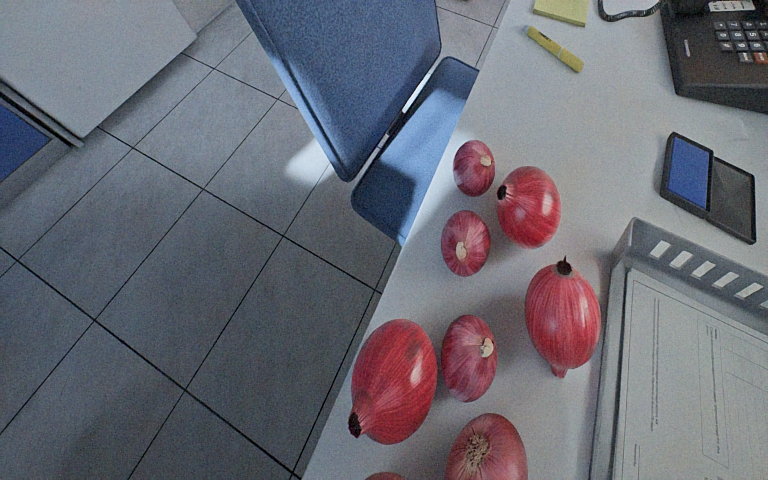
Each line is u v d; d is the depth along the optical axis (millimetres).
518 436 266
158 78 1490
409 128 809
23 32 1067
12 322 986
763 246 397
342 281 1077
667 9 585
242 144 1329
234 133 1354
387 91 739
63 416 880
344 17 570
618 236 397
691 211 411
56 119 1189
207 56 1570
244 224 1162
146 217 1163
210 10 1685
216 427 880
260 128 1371
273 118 1399
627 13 602
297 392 924
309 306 1036
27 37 1077
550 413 307
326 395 923
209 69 1528
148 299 1031
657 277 370
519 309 352
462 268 335
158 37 1419
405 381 256
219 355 962
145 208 1180
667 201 423
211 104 1425
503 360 328
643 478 280
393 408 250
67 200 1185
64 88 1186
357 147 701
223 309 1024
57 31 1137
